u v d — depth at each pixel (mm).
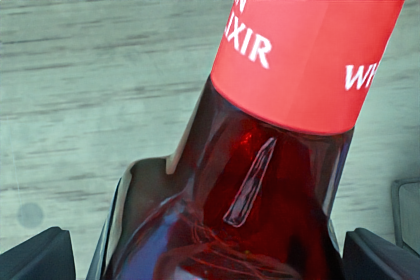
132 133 387
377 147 392
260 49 124
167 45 384
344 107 127
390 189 394
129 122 386
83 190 388
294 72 123
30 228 388
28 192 387
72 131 385
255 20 124
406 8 387
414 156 393
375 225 395
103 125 386
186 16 383
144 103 386
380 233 395
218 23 384
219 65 130
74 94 384
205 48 385
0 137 384
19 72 382
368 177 393
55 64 383
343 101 126
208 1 383
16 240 389
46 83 383
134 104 385
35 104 384
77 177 387
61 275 136
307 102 124
